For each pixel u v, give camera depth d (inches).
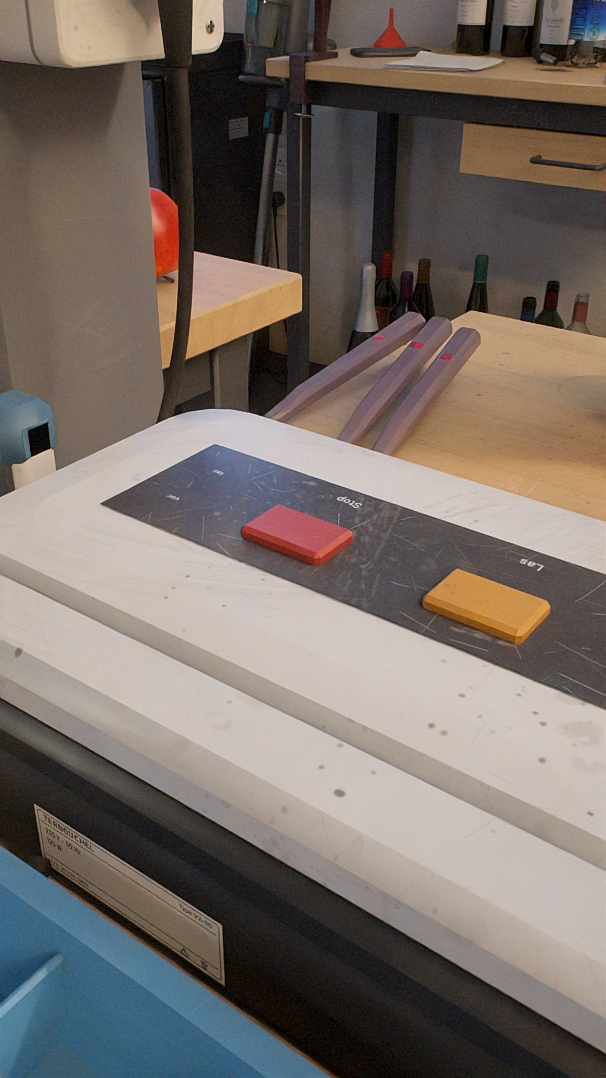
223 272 30.38
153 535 10.77
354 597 9.74
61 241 16.58
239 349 30.83
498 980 6.80
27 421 12.22
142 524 10.97
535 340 25.32
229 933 8.67
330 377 21.32
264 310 29.30
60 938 8.60
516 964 6.65
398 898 7.10
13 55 13.82
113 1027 8.57
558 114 72.13
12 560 10.50
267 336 116.73
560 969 6.53
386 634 9.25
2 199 15.44
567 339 25.38
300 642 9.14
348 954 7.73
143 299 18.49
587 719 8.26
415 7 92.39
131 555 10.42
